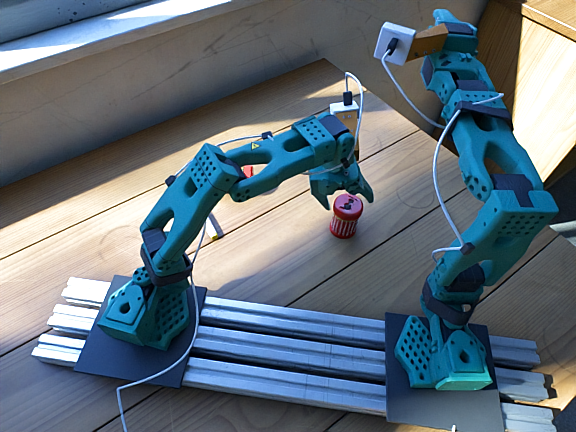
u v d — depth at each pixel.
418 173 0.728
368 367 0.488
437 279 0.423
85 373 0.475
